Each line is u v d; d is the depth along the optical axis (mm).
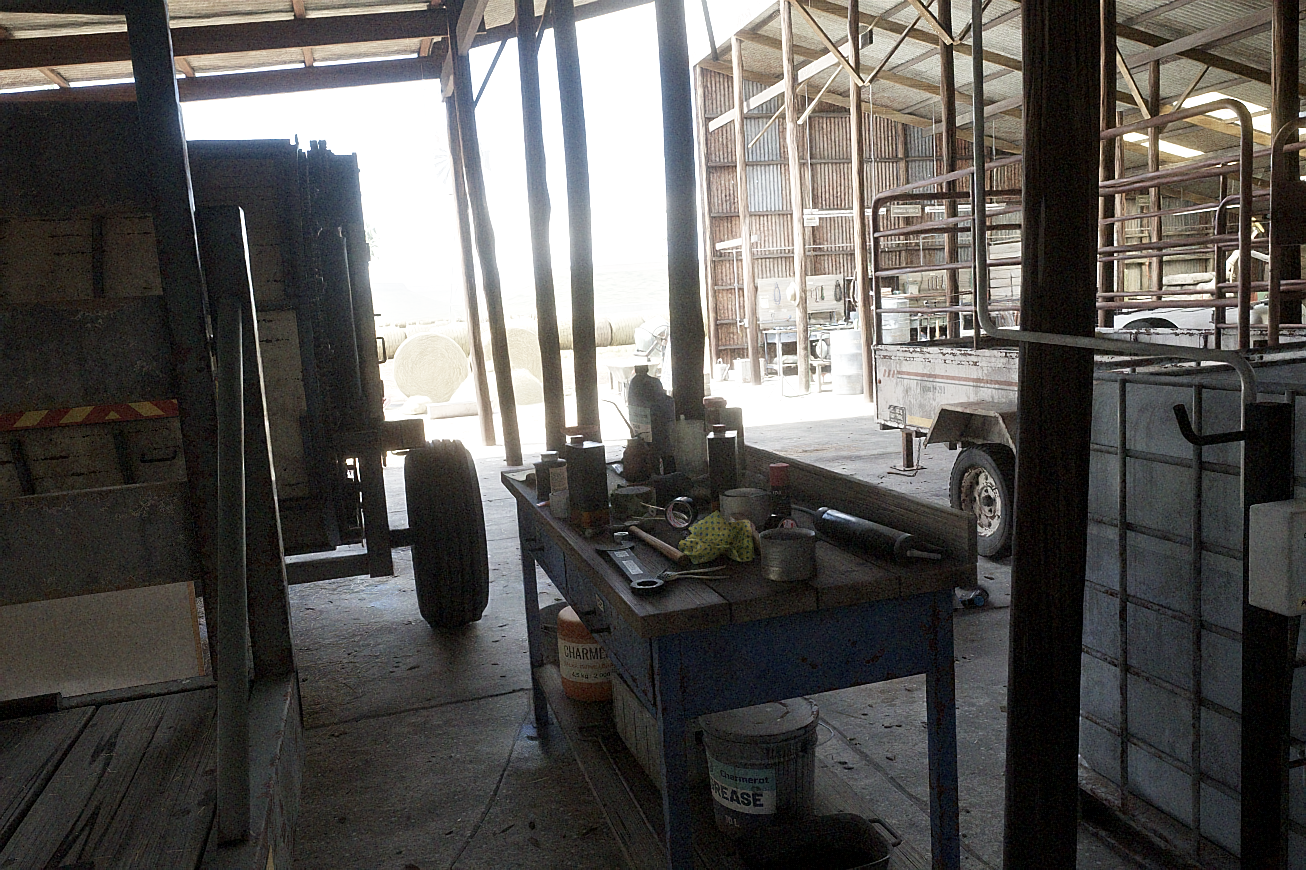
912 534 1980
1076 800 1901
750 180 17218
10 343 1218
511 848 2551
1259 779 1398
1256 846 1415
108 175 1228
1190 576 2080
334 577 4259
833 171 17640
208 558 1282
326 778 3016
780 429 10263
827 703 3320
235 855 877
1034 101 1758
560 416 7056
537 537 2856
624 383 13663
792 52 13310
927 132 17712
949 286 10233
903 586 1768
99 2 1204
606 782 2448
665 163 3579
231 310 1237
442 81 9868
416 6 8532
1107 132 4043
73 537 1262
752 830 2115
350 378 4224
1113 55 8055
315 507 3664
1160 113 15051
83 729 1206
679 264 3589
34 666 2619
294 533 3868
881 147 17868
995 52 14342
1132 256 6090
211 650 1295
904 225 18007
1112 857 2341
